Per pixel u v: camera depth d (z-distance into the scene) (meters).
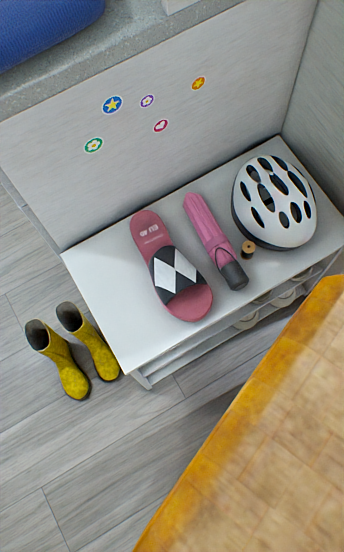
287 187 0.949
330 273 1.285
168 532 0.485
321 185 1.119
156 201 1.118
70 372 1.374
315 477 0.490
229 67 0.834
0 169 0.774
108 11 0.672
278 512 0.480
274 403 0.514
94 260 1.044
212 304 1.001
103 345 1.391
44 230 1.002
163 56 0.725
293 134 1.115
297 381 0.520
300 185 0.971
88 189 0.924
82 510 1.303
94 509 1.302
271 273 1.018
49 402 1.399
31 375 1.427
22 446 1.363
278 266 1.022
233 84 0.883
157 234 1.028
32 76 0.641
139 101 0.784
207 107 0.902
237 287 0.972
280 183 0.978
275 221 0.948
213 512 0.482
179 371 1.412
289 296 1.366
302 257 1.026
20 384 1.419
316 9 0.825
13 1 0.613
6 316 1.489
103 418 1.378
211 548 0.472
